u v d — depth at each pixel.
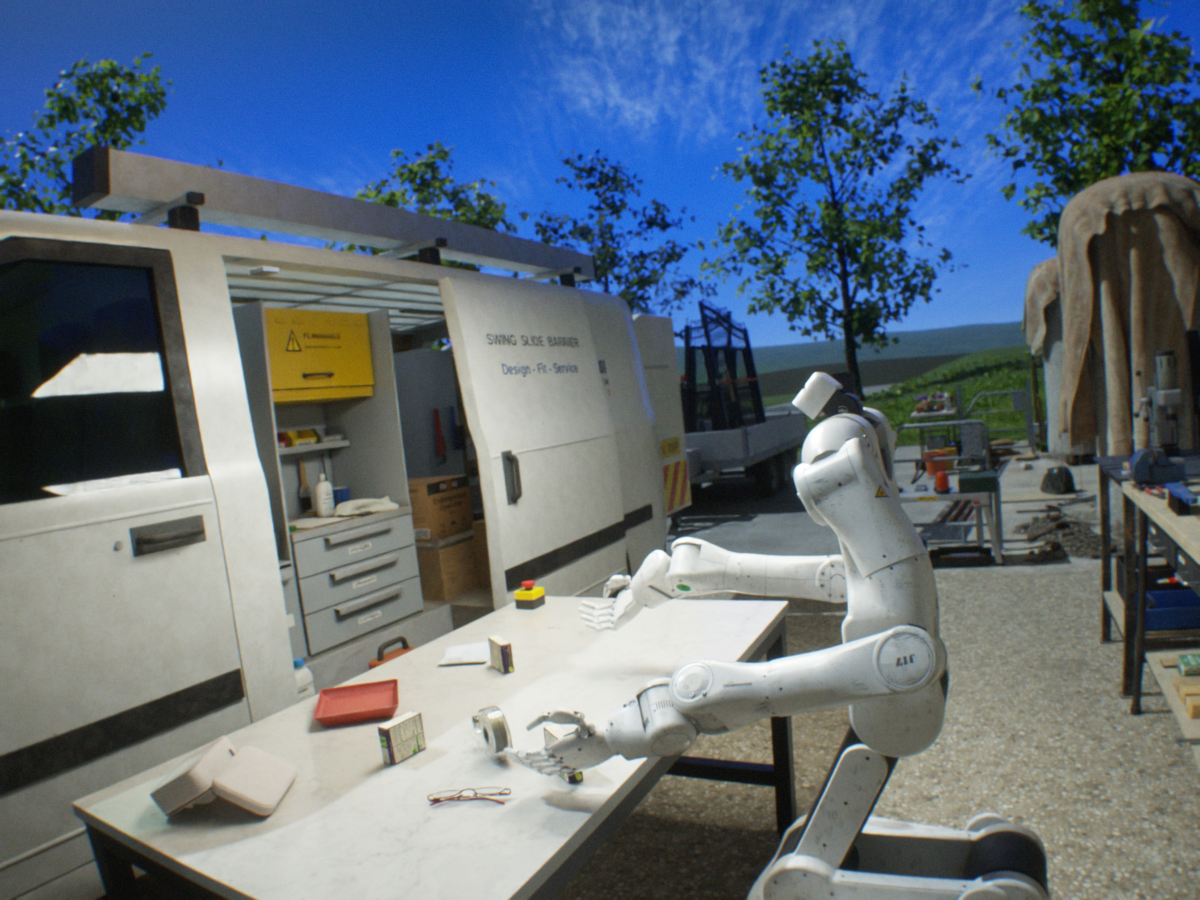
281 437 2.915
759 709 1.022
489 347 3.018
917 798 2.201
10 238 1.547
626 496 4.029
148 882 2.038
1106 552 3.108
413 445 4.697
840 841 1.266
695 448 8.092
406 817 1.120
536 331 3.357
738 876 1.951
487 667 1.824
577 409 3.542
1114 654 2.982
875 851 1.366
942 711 1.145
